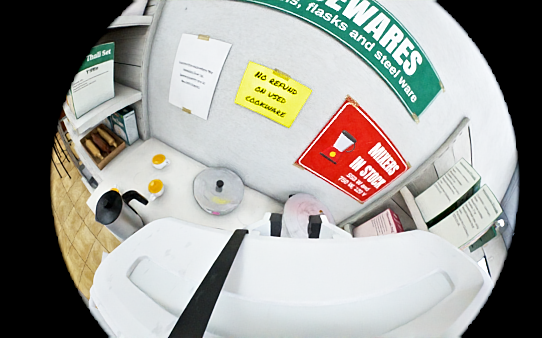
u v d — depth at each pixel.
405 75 0.209
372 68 0.235
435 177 0.392
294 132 0.419
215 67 0.279
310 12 0.156
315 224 0.098
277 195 0.649
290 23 0.189
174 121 0.418
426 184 0.431
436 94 0.197
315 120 0.381
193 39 0.200
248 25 0.194
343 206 0.645
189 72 0.281
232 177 0.534
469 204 0.159
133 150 0.400
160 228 0.055
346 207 0.648
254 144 0.469
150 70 0.243
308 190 0.597
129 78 0.220
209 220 0.439
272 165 0.526
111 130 0.320
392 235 0.061
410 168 0.422
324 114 0.363
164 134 0.466
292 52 0.250
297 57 0.258
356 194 0.567
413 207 0.379
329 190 0.579
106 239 0.410
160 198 0.369
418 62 0.162
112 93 0.157
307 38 0.216
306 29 0.197
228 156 0.521
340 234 0.080
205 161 0.556
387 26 0.126
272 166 0.530
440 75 0.148
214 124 0.425
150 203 0.334
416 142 0.342
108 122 0.280
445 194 0.268
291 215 0.438
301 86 0.312
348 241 0.061
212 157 0.535
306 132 0.413
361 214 0.636
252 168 0.550
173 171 0.459
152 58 0.209
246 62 0.276
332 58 0.245
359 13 0.127
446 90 0.168
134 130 0.387
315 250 0.056
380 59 0.207
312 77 0.293
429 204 0.327
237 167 0.557
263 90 0.331
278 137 0.439
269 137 0.443
